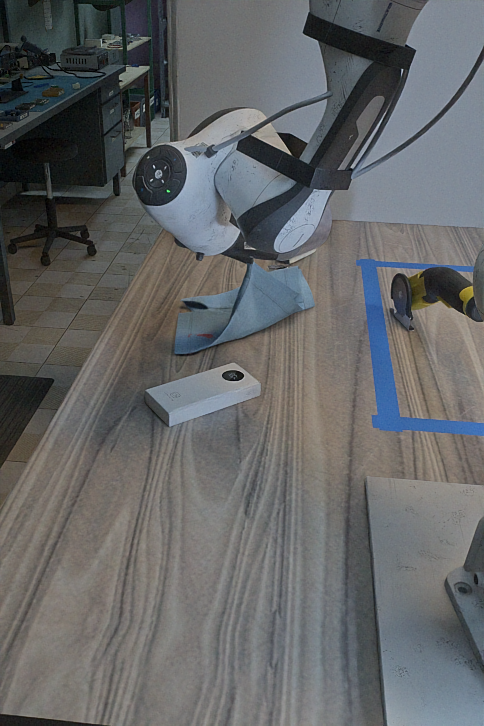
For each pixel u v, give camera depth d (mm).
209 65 1557
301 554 755
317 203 803
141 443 916
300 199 785
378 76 701
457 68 1511
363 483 858
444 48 1495
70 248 3926
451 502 818
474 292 539
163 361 1098
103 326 3133
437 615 677
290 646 655
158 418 966
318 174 764
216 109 1600
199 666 634
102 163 4240
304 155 765
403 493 829
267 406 997
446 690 609
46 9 5072
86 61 4166
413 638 654
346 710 601
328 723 590
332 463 890
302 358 1117
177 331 1180
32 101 3274
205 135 822
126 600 696
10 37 4382
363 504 825
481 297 524
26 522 786
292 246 837
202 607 691
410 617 675
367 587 718
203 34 1528
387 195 1656
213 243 927
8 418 2502
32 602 691
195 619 678
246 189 811
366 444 926
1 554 744
